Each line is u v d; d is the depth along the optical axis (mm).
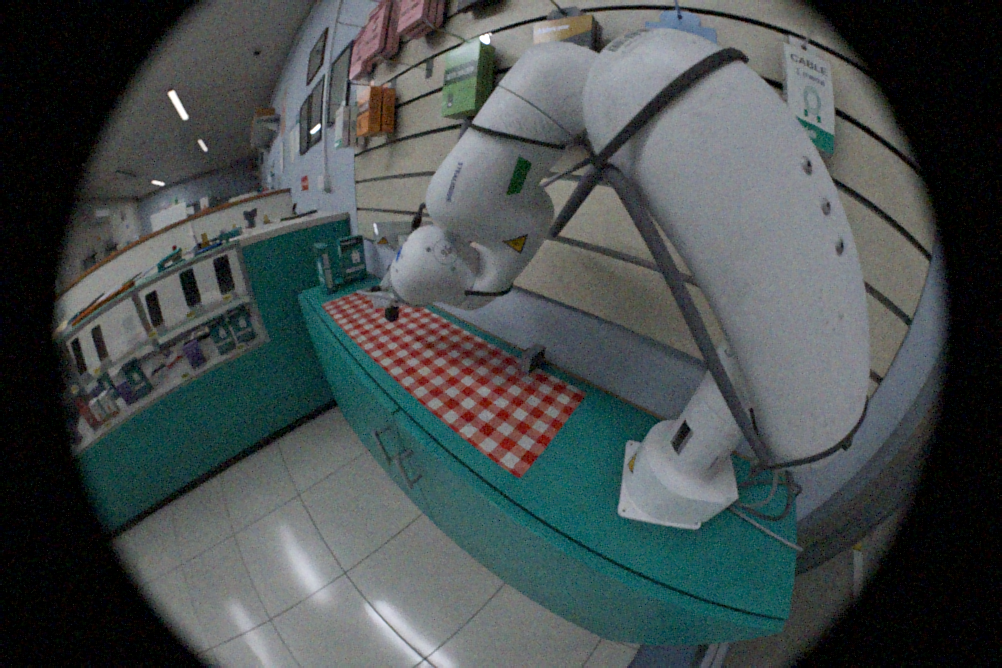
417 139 498
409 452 395
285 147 1494
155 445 354
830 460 57
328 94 699
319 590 453
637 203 77
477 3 232
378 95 432
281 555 505
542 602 456
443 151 468
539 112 140
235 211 1287
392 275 286
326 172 943
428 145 486
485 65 294
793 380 61
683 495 205
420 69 402
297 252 792
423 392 428
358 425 780
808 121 85
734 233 58
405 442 410
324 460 924
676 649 227
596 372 469
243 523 534
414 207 594
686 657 176
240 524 523
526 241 230
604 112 68
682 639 157
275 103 1618
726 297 72
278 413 902
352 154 742
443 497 424
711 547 190
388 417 413
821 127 76
